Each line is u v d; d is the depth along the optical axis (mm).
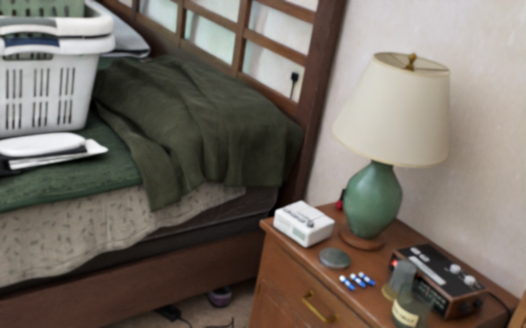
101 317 1790
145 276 1822
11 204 1427
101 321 1798
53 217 1538
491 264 1536
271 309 1661
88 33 1620
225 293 2224
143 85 1946
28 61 1597
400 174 1743
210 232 1954
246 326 2013
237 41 2231
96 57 1729
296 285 1545
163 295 1910
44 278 1638
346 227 1609
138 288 1828
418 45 1623
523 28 1377
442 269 1405
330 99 1946
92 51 1649
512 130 1433
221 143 1772
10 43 1506
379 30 1730
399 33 1671
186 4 2512
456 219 1603
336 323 1431
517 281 1483
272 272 1630
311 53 1881
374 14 1737
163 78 1892
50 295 1637
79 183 1550
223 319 2118
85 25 1606
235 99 1930
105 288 1746
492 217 1513
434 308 1348
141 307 1874
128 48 2664
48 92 1689
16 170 1487
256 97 1996
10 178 1476
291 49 1988
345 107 1442
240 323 2112
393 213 1506
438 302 1334
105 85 2038
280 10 1996
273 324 1664
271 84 2202
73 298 1691
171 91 1865
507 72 1423
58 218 1547
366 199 1482
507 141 1448
